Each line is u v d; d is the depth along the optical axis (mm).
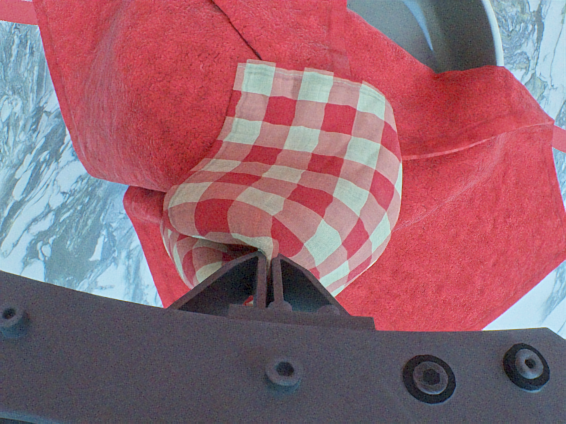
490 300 280
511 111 191
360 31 213
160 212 237
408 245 273
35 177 261
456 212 273
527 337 51
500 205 274
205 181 149
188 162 189
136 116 191
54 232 266
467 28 224
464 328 281
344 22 206
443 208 270
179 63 185
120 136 203
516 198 274
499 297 280
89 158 246
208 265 145
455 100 208
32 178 261
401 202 198
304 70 188
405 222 201
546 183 273
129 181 228
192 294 92
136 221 261
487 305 280
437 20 247
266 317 55
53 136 260
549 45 269
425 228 272
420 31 255
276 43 191
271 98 192
